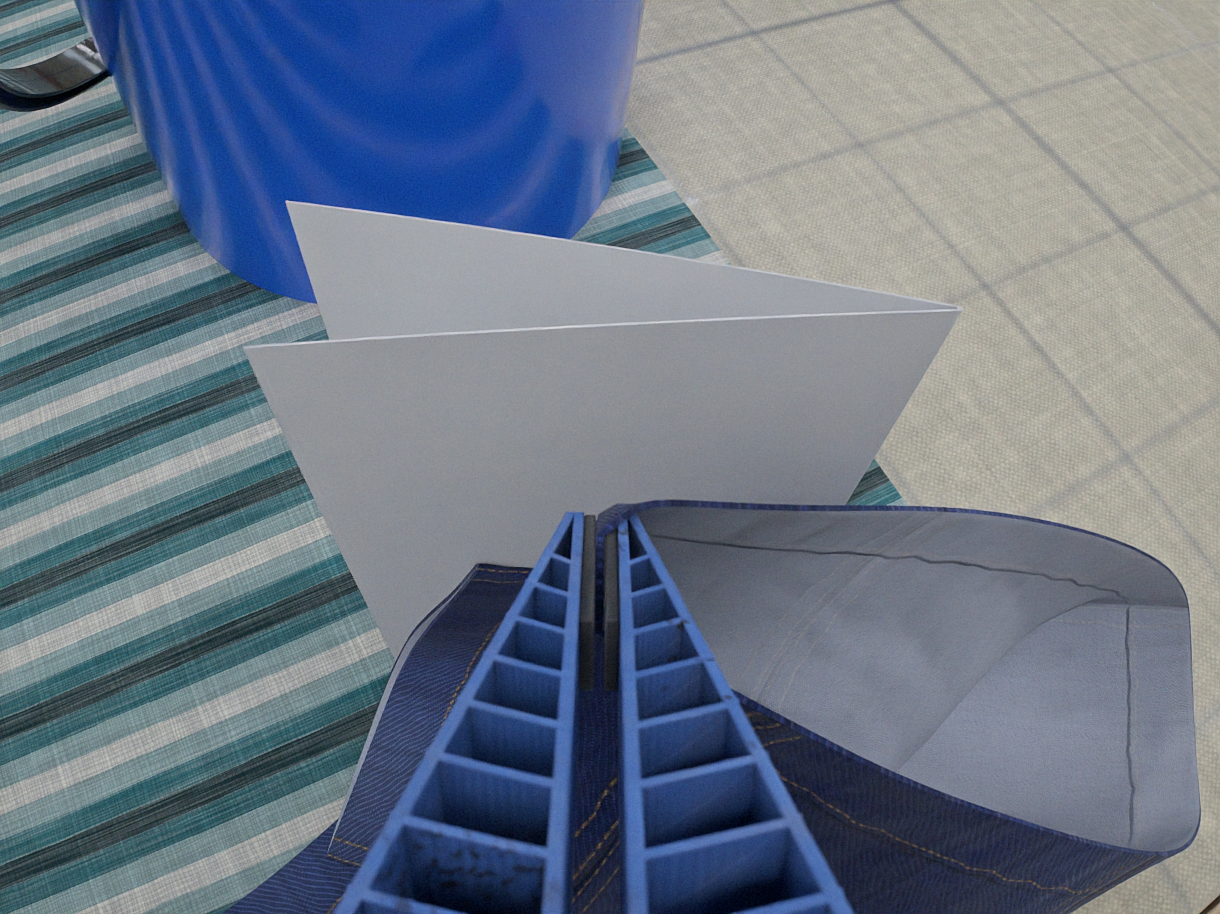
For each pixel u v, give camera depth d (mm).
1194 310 412
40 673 289
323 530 325
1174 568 341
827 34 495
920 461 358
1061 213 437
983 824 187
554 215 375
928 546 222
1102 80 499
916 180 439
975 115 469
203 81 271
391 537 219
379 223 168
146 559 314
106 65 302
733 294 172
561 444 190
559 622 128
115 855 263
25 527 316
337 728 290
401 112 286
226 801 275
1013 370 384
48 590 304
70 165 408
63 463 330
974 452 362
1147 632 293
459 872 83
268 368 155
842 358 174
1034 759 297
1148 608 292
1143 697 292
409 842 83
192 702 290
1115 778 284
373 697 296
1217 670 320
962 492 352
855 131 454
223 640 302
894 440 362
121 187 403
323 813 276
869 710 262
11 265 376
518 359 162
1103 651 303
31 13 470
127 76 289
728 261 401
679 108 452
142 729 284
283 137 289
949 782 293
